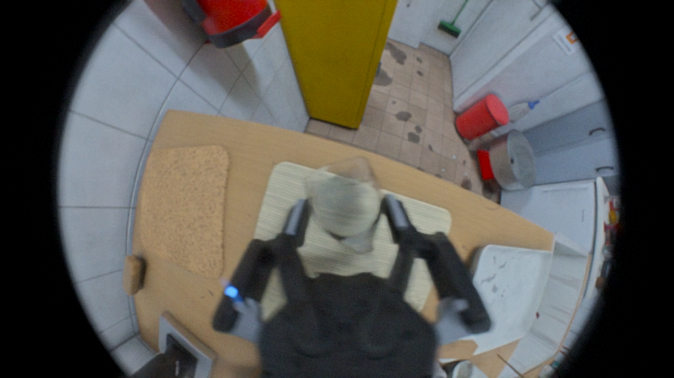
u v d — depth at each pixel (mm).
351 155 173
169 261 148
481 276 158
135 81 106
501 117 720
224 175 164
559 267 270
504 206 995
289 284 59
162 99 168
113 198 118
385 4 261
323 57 508
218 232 157
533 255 160
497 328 147
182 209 157
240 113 418
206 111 289
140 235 153
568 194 436
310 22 353
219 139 173
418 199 170
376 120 1132
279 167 167
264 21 177
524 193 807
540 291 140
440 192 172
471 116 930
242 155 171
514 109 713
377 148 1109
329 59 513
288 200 164
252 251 80
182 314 143
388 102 1154
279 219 161
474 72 860
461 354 100
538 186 690
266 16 173
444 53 1265
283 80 577
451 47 1146
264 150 172
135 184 160
